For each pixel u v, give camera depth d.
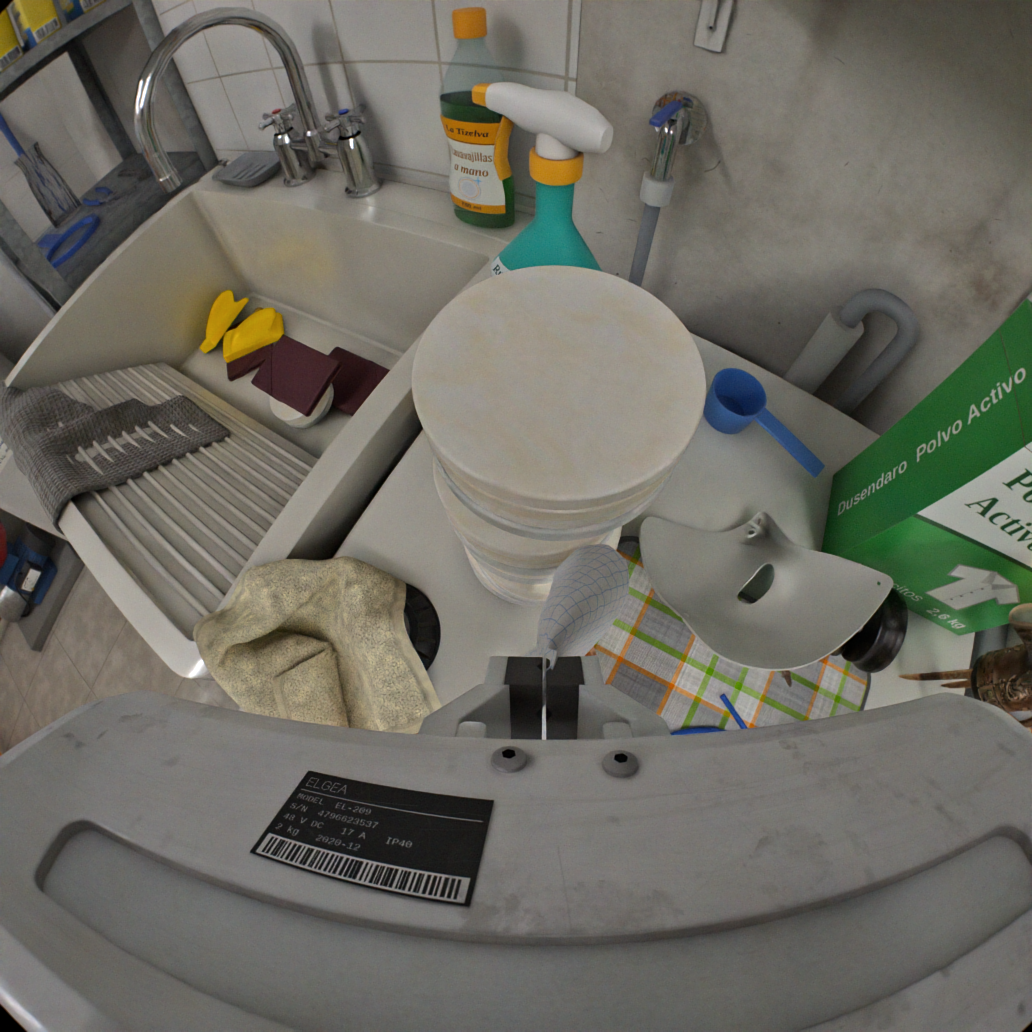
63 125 0.629
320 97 0.433
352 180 0.486
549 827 0.054
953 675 0.254
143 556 0.353
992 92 0.130
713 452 0.394
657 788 0.060
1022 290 0.230
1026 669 0.182
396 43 0.337
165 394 0.601
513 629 0.338
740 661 0.255
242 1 0.301
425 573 0.354
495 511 0.154
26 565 1.003
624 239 0.459
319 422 0.690
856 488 0.332
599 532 0.160
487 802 0.058
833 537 0.344
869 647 0.272
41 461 0.361
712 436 0.401
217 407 0.625
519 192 0.467
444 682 0.323
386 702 0.279
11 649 1.074
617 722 0.088
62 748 0.051
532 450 0.135
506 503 0.140
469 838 0.052
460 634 0.337
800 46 0.201
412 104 0.407
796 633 0.285
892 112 0.202
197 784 0.055
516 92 0.199
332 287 0.658
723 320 0.482
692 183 0.361
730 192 0.348
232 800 0.053
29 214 0.702
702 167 0.341
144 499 0.409
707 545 0.357
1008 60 0.098
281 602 0.296
